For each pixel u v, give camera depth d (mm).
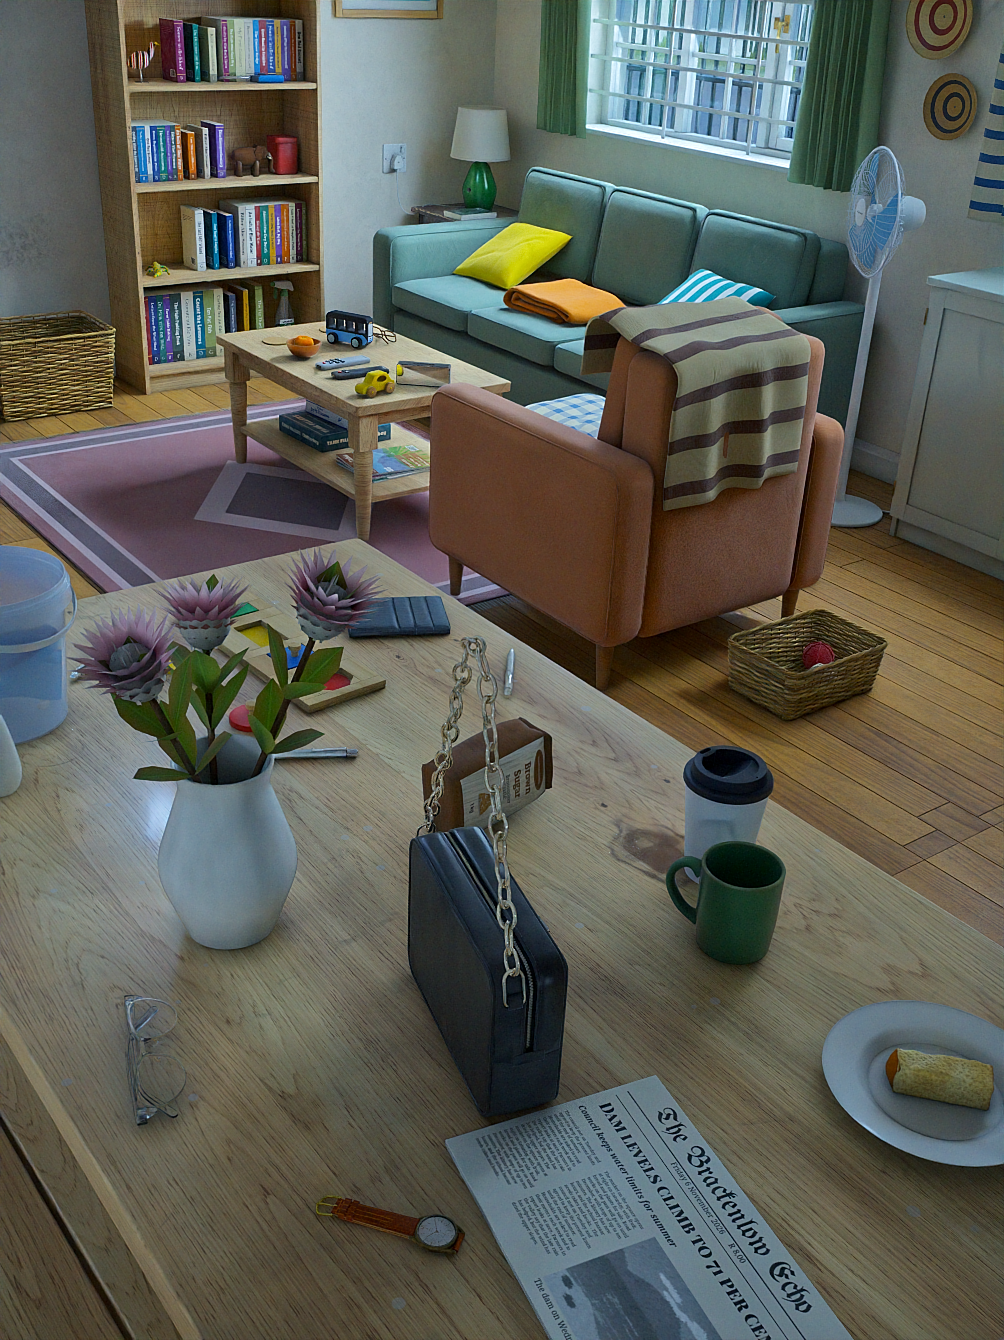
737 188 5195
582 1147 1145
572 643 3695
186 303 5493
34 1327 1329
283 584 2114
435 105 6051
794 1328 1004
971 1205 1118
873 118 4567
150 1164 1116
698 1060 1250
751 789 1418
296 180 5474
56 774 1617
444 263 5666
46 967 1319
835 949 1399
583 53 5551
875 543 4428
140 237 5475
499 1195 1098
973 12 4264
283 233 5621
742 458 3326
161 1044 1236
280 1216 1077
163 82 5125
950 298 4079
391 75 5871
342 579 1227
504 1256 1054
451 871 1216
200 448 4910
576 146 5848
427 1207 1091
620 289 5311
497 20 6057
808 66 4678
